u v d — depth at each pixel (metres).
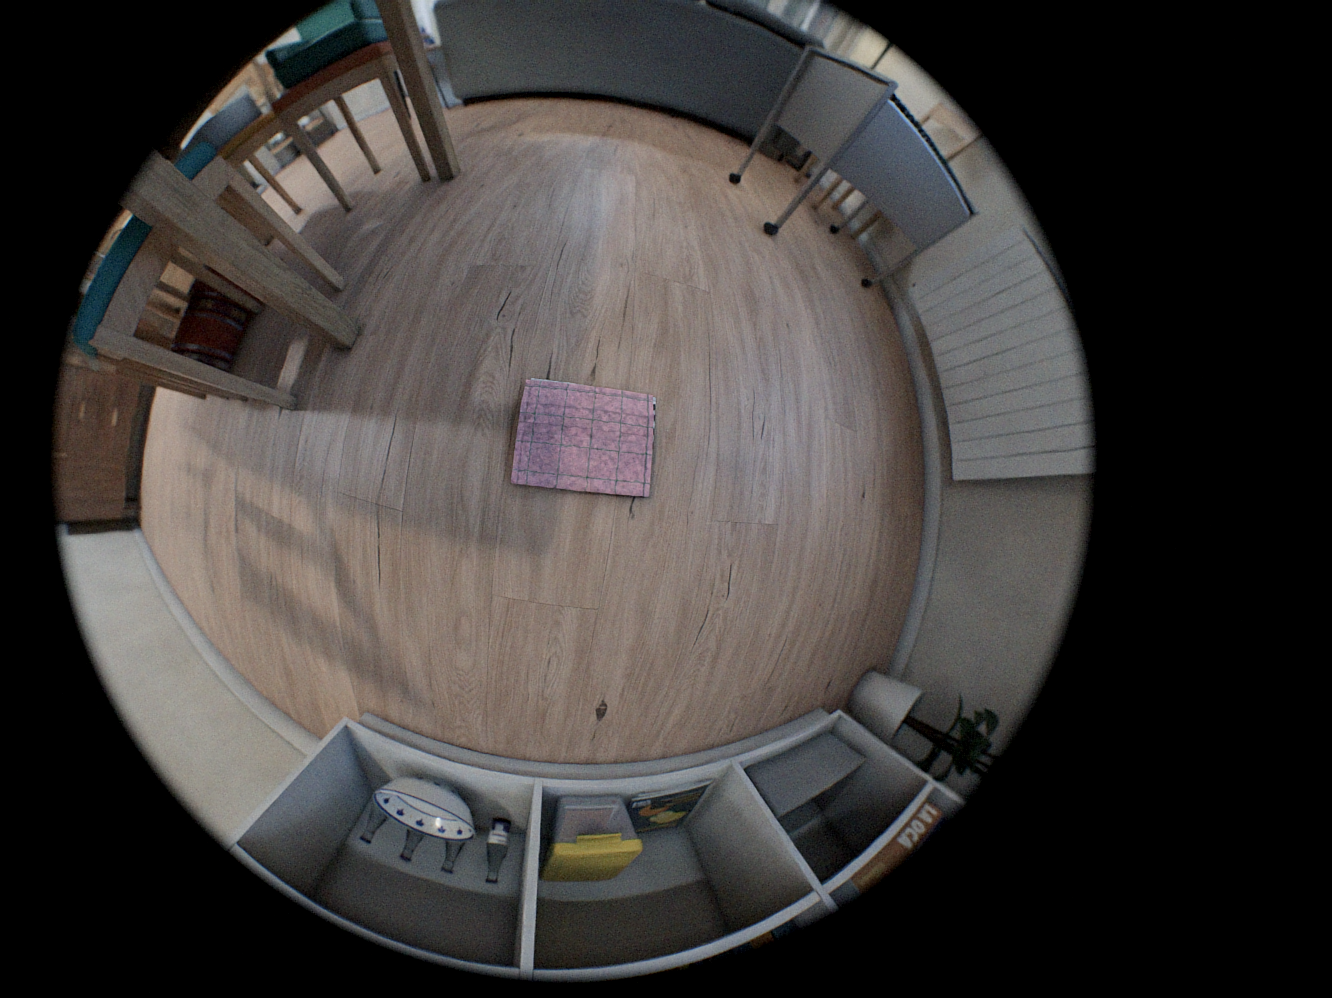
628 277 0.446
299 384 0.396
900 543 0.424
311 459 0.382
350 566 0.367
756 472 0.417
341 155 0.541
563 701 0.360
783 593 0.395
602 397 0.406
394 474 0.390
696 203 0.498
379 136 0.559
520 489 0.397
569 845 0.136
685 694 0.367
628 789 0.263
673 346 0.433
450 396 0.407
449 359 0.413
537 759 0.336
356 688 0.331
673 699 0.365
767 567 0.400
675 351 0.432
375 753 0.243
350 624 0.352
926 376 0.434
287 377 0.395
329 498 0.377
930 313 0.324
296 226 0.458
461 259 0.438
